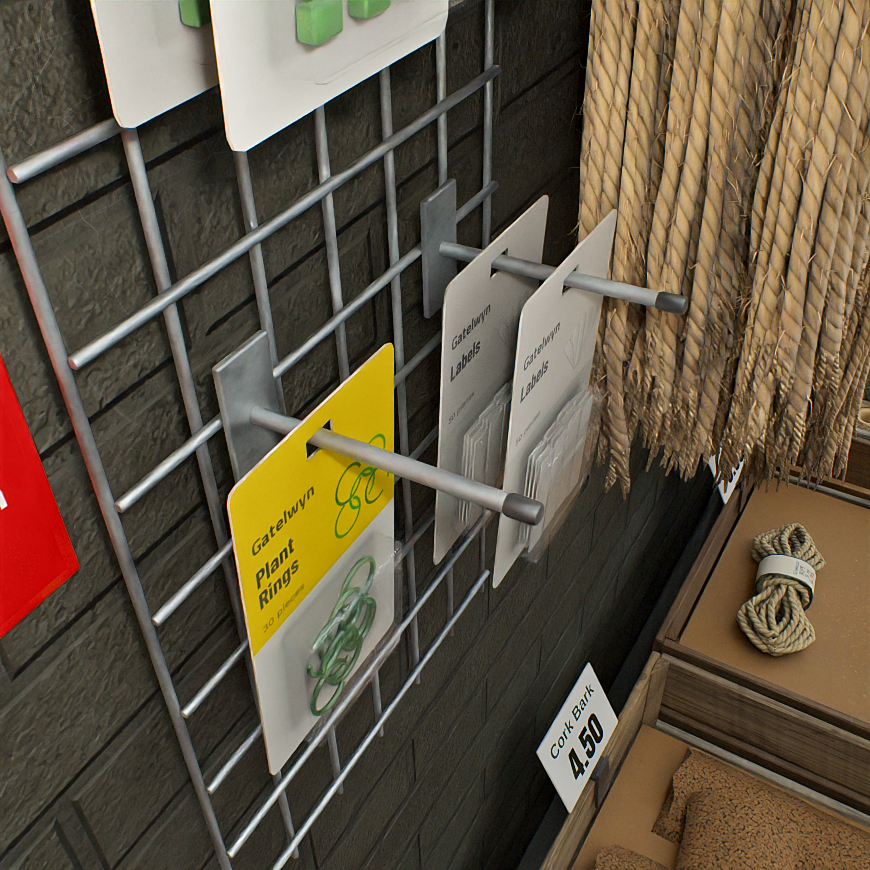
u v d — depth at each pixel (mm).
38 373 265
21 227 219
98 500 274
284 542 304
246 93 188
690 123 372
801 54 330
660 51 367
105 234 271
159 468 284
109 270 276
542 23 472
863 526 1199
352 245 385
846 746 894
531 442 399
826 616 1094
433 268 388
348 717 531
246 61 185
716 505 1502
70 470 287
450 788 752
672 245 403
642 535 1127
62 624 305
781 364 401
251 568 291
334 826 563
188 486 340
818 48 322
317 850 552
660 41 365
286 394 376
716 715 965
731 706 946
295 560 315
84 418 255
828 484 1323
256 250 297
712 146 372
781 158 354
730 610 1103
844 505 1228
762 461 919
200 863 434
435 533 427
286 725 357
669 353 436
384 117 338
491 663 743
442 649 632
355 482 335
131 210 277
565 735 835
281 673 337
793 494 1245
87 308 274
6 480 260
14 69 230
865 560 1157
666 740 978
